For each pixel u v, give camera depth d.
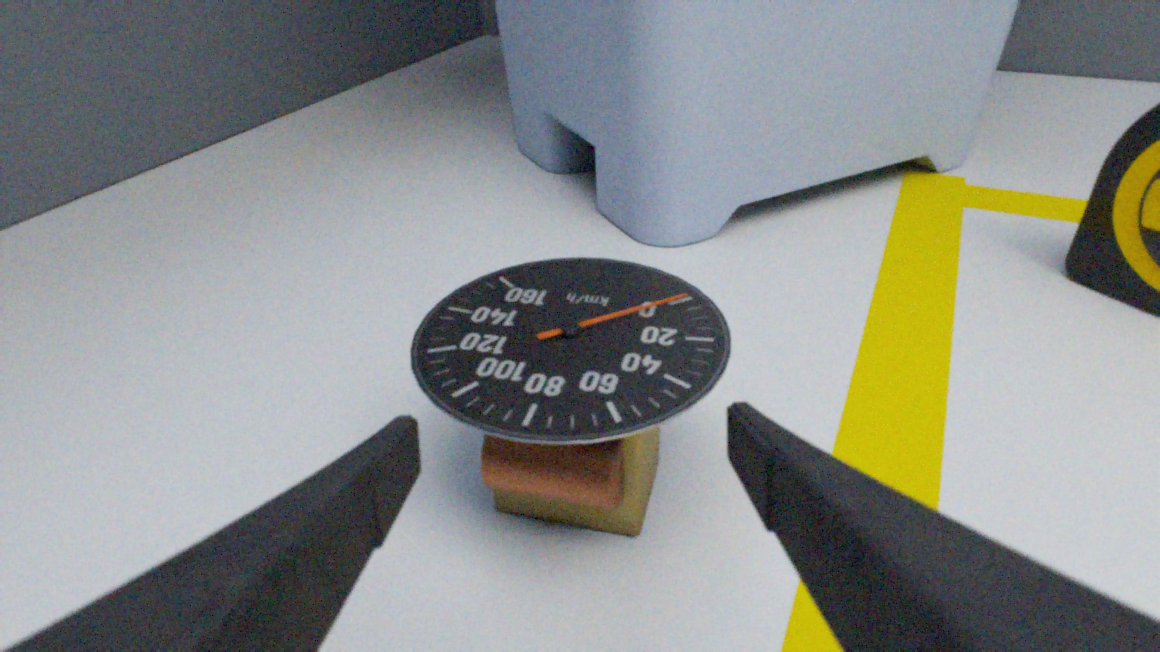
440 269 0.382
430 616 0.211
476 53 0.769
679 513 0.240
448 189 0.470
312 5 0.614
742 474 0.146
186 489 0.257
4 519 0.248
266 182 0.491
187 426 0.285
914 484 0.246
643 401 0.187
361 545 0.120
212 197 0.473
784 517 0.120
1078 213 0.410
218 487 0.257
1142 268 0.322
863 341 0.316
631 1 0.324
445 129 0.569
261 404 0.294
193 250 0.411
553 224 0.422
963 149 0.461
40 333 0.344
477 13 0.823
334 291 0.367
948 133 0.446
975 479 0.248
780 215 0.422
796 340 0.318
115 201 0.473
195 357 0.323
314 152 0.536
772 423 0.140
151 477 0.262
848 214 0.420
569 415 0.184
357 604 0.215
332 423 0.283
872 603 0.084
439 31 0.771
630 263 0.248
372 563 0.227
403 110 0.613
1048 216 0.409
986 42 0.418
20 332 0.346
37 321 0.353
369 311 0.350
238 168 0.514
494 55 0.759
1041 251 0.376
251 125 0.587
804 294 0.350
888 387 0.289
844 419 0.274
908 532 0.087
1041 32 0.623
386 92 0.660
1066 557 0.220
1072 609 0.068
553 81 0.427
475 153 0.523
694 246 0.394
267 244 0.414
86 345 0.334
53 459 0.272
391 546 0.233
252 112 0.585
